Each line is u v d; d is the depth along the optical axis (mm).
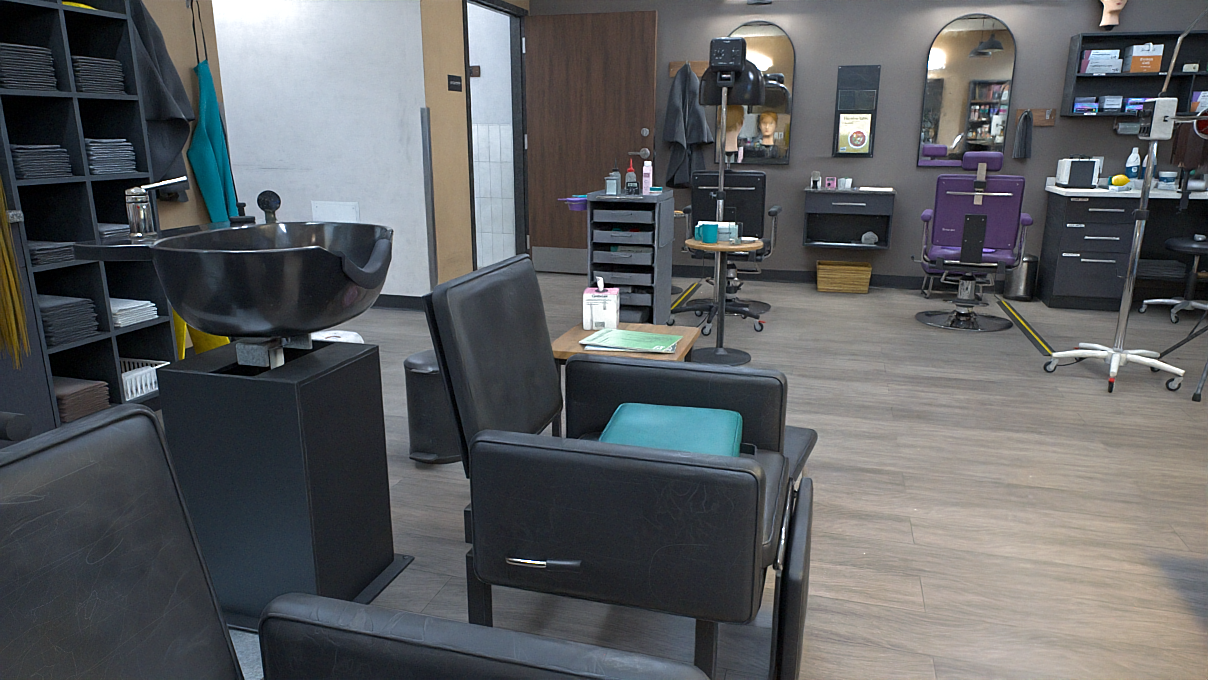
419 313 5288
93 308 3144
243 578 1942
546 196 6627
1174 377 3755
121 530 818
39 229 3120
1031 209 5801
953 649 1875
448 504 2592
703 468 1388
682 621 1979
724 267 4132
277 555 1893
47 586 747
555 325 4976
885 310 5427
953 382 3873
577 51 6253
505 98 6680
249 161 5428
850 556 2284
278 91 5235
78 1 3154
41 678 729
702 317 5204
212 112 3993
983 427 3285
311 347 2025
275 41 5152
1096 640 1910
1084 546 2344
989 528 2448
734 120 4847
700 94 4858
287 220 5460
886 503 2610
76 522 775
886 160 5988
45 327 2925
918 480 2783
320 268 1697
